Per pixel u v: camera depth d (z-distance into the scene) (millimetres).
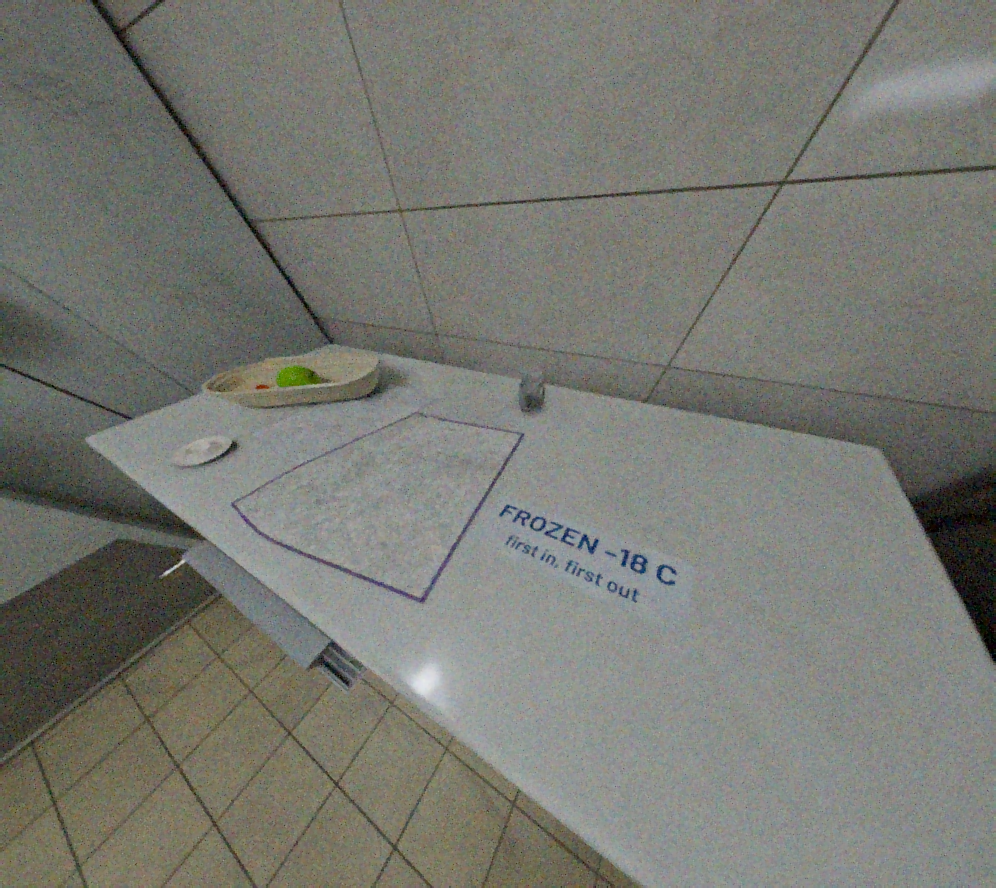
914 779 177
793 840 163
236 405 586
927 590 257
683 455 405
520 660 233
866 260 324
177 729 754
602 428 462
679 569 282
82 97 467
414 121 401
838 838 162
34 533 586
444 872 570
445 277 591
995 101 228
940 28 215
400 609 268
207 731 748
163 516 826
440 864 578
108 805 661
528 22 293
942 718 196
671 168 332
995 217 268
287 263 778
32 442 579
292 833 617
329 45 375
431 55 342
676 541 306
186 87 503
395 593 280
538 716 207
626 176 353
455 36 322
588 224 410
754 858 159
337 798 650
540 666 230
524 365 700
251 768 693
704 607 256
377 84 386
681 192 344
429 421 488
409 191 482
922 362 374
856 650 227
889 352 381
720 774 182
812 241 330
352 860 587
